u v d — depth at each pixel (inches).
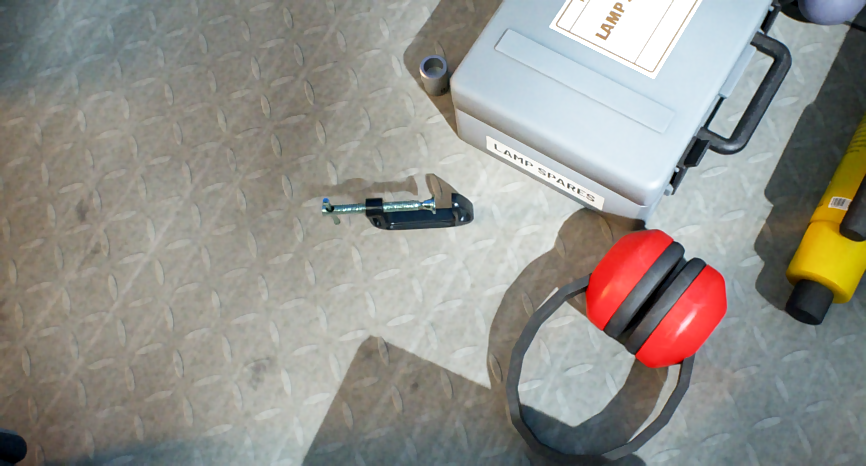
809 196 32.72
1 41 37.44
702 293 28.72
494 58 30.56
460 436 30.90
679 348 28.87
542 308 30.36
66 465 31.58
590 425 30.70
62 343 33.03
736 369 30.94
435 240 33.24
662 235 29.95
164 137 35.44
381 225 32.86
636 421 30.63
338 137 34.88
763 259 32.10
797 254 30.62
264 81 35.92
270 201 34.23
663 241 29.66
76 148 35.57
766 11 31.59
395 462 30.78
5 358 33.01
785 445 30.02
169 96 36.02
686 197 33.06
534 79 30.20
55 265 34.04
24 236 34.52
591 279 30.14
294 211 34.03
